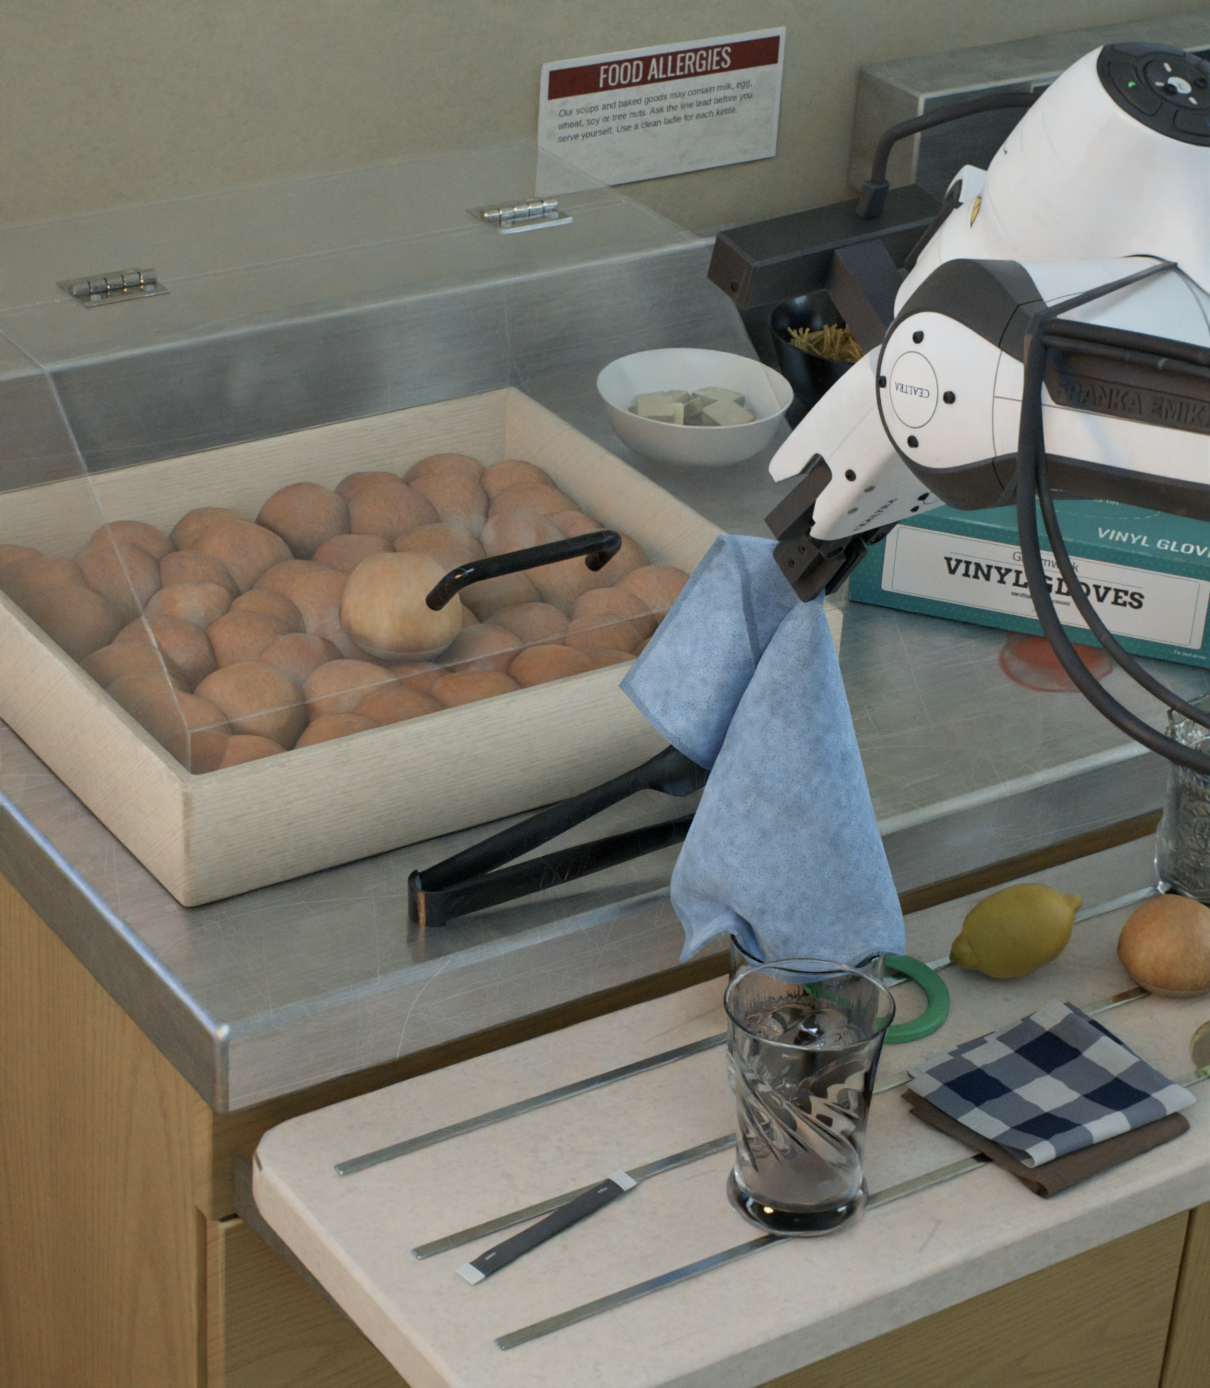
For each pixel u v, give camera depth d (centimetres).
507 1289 154.9
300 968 166.4
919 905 190.0
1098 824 192.4
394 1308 153.3
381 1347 154.8
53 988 180.7
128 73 201.9
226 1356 174.4
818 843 164.2
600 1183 162.0
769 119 231.5
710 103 227.9
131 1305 182.1
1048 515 117.8
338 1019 165.1
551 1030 177.4
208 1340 175.1
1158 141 131.2
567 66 219.7
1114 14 246.1
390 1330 153.5
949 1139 167.3
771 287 149.9
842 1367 205.6
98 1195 182.4
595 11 219.4
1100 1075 171.0
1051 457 125.1
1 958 186.7
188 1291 174.2
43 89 199.1
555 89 220.0
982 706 194.5
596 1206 160.1
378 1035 167.2
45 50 198.0
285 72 208.1
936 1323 209.1
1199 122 131.9
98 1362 188.9
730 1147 165.6
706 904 169.0
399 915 171.2
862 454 148.2
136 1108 174.4
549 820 176.9
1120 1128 166.6
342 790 172.6
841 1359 205.2
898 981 179.2
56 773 181.1
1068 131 133.5
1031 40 240.7
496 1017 171.4
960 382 127.5
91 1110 180.2
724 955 182.5
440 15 212.7
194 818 167.8
